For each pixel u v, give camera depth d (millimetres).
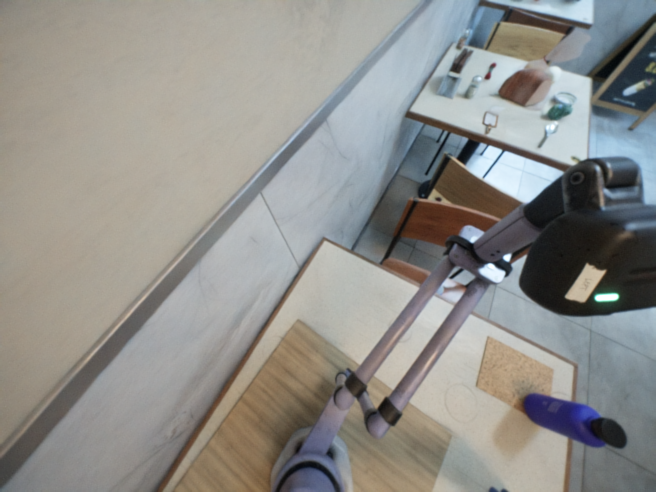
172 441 403
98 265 169
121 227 172
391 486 401
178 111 171
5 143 107
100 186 149
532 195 1651
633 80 1795
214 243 262
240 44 190
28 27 98
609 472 962
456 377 490
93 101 128
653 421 1042
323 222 627
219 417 457
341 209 738
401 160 1627
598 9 1879
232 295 365
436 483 412
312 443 361
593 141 1921
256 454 421
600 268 119
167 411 344
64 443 208
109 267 176
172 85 160
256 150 266
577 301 129
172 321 267
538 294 145
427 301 252
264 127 260
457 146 1881
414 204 652
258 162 278
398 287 580
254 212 318
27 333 147
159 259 214
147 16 132
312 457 345
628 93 1851
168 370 302
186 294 269
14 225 121
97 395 218
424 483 403
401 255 1431
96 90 127
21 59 100
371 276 593
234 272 340
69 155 129
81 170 136
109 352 201
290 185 374
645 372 1135
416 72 816
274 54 226
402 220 723
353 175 684
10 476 169
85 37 114
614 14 1857
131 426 284
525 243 197
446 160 736
